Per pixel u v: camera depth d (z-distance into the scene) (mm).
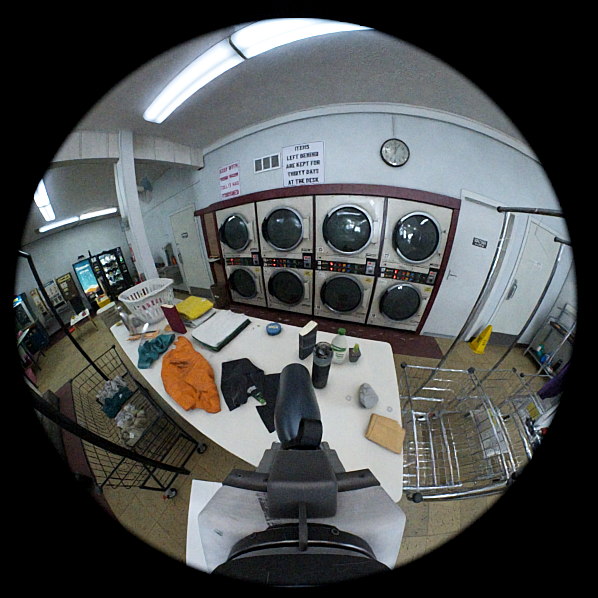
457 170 846
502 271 1024
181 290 3657
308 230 1806
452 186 963
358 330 2176
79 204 1239
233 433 424
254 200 1833
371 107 837
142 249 1293
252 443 399
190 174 1912
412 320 1888
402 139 938
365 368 663
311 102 922
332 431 432
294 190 1617
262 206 1866
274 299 2588
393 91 564
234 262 2502
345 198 1499
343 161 1299
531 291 825
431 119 669
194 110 767
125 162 751
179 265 3178
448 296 1599
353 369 666
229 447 378
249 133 1352
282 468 51
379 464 307
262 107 971
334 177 1428
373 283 1891
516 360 1013
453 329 1751
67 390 745
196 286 3270
